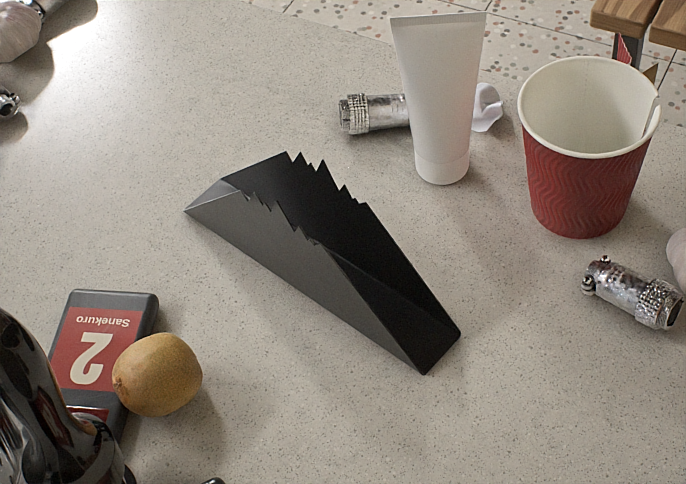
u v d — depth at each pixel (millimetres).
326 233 745
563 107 746
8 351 516
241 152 825
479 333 707
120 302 727
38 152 843
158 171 820
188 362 670
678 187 769
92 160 833
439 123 742
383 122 812
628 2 1631
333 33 902
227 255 764
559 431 658
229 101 861
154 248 774
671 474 635
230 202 717
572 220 730
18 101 866
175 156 828
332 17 2371
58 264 772
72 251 778
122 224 790
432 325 710
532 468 645
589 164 676
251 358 709
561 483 637
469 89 729
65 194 813
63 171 828
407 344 702
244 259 761
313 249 675
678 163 783
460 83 722
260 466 660
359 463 656
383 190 790
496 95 822
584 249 742
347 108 808
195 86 875
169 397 658
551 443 654
